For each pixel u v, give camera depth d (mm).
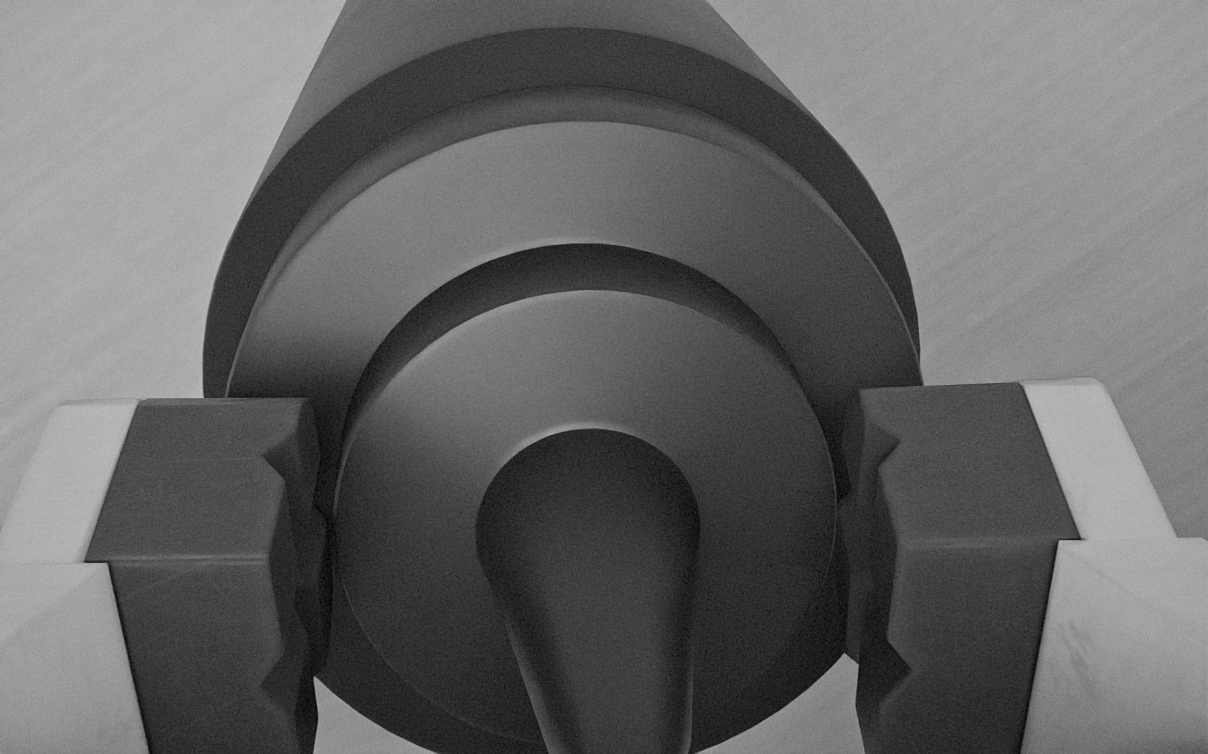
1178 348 302
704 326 105
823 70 280
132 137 275
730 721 125
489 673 111
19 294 283
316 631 104
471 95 122
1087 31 281
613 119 110
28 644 83
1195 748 83
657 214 112
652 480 103
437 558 108
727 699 114
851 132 284
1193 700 82
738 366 106
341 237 111
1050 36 281
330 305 112
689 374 106
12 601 84
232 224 282
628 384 106
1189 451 309
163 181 278
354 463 106
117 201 279
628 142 110
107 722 90
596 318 104
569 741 83
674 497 104
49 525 89
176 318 286
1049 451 94
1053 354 300
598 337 104
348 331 113
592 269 107
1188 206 293
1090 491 91
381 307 112
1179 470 310
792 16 277
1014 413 97
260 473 93
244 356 113
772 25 277
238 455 95
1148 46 283
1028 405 98
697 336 105
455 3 142
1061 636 89
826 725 322
